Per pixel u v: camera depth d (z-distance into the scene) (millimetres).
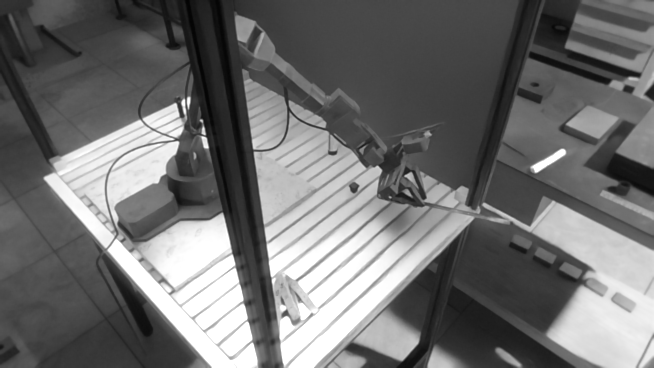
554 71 1667
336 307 907
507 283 1742
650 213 1150
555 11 3519
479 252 1851
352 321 884
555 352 1592
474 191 1070
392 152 964
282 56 1363
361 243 1024
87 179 1191
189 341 861
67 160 1248
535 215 1434
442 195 1131
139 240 1011
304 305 911
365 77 1167
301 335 864
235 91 383
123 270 1010
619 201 1182
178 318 897
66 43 3459
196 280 958
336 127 946
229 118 392
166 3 3347
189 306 913
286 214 1091
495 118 933
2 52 1019
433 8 934
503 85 884
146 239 1010
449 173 1129
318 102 909
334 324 881
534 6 765
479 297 1733
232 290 953
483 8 860
